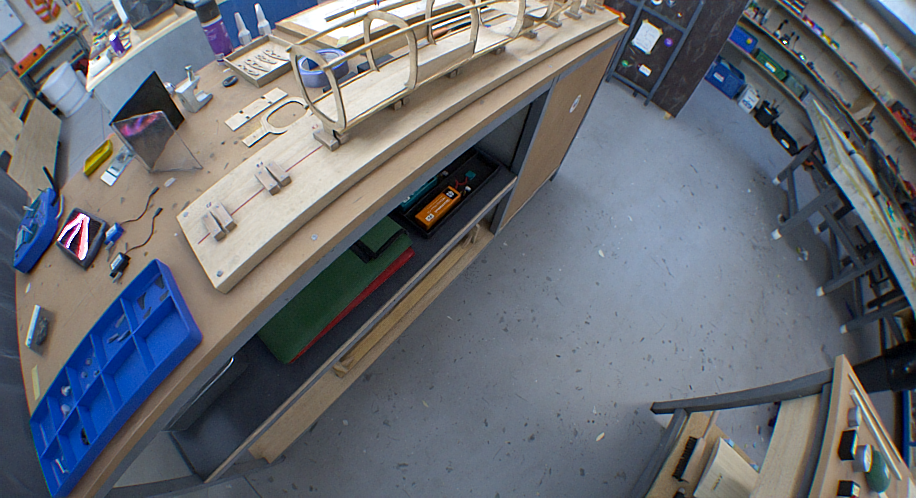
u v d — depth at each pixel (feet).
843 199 3.943
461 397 3.490
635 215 4.842
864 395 0.832
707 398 2.502
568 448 3.219
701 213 5.013
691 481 2.351
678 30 4.607
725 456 2.257
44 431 0.607
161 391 0.853
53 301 0.926
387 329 3.331
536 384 3.580
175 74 3.620
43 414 0.633
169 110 1.375
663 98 6.038
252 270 1.099
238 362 1.858
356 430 3.253
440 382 3.562
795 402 1.387
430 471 3.084
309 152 1.286
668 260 4.470
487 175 2.870
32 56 3.988
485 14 2.237
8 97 3.077
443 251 2.592
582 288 4.184
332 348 2.114
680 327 3.945
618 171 5.296
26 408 0.651
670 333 3.902
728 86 7.582
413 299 3.500
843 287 4.453
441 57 1.255
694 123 6.511
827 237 5.265
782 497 0.941
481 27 1.661
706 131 6.428
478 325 3.900
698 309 4.085
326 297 2.039
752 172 5.928
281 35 2.007
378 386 3.504
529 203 4.803
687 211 4.998
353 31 1.880
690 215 4.959
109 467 0.671
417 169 1.359
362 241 2.196
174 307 0.993
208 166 1.338
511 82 1.717
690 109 6.842
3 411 0.484
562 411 3.428
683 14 4.255
